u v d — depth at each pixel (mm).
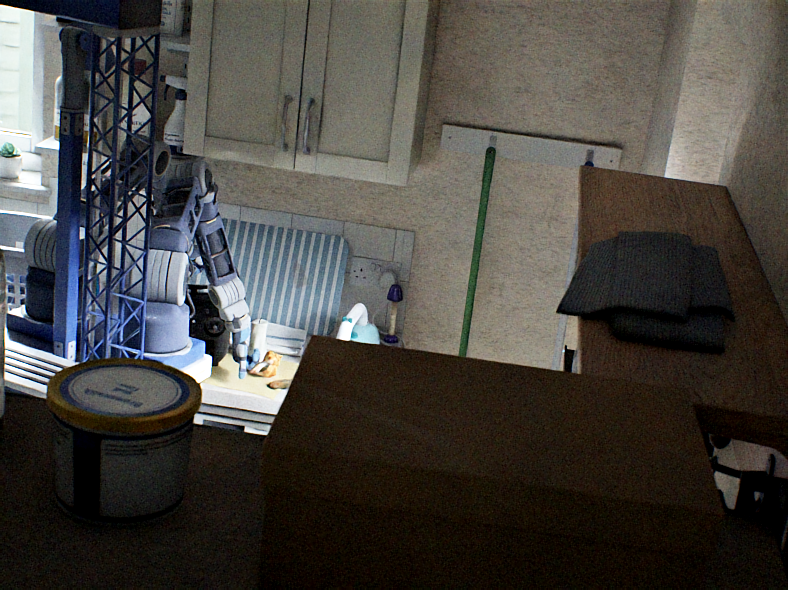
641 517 857
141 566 929
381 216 3741
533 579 883
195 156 3664
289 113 3361
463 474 859
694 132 2887
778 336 1350
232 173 3759
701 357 1265
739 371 1241
